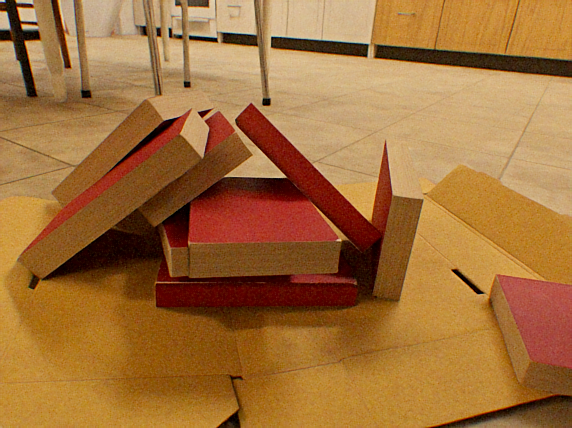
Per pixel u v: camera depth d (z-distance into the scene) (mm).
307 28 3236
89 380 260
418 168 752
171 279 335
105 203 316
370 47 3027
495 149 898
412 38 2832
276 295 350
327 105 1270
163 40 2142
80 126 901
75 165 677
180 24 3977
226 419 249
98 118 975
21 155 709
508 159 833
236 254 273
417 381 296
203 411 250
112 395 250
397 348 326
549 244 429
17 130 848
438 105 1368
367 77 1979
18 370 255
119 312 324
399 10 2816
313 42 3329
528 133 1056
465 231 506
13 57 2005
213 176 346
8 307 300
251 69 2043
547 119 1240
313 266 289
